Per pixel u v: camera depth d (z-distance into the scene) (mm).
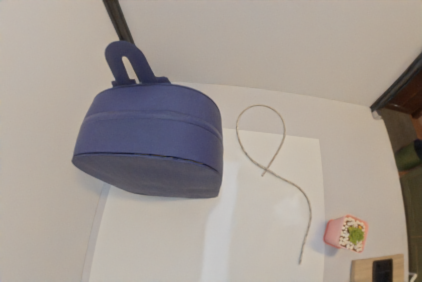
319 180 472
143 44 508
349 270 354
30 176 245
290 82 575
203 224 433
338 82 526
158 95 235
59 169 318
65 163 335
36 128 255
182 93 245
